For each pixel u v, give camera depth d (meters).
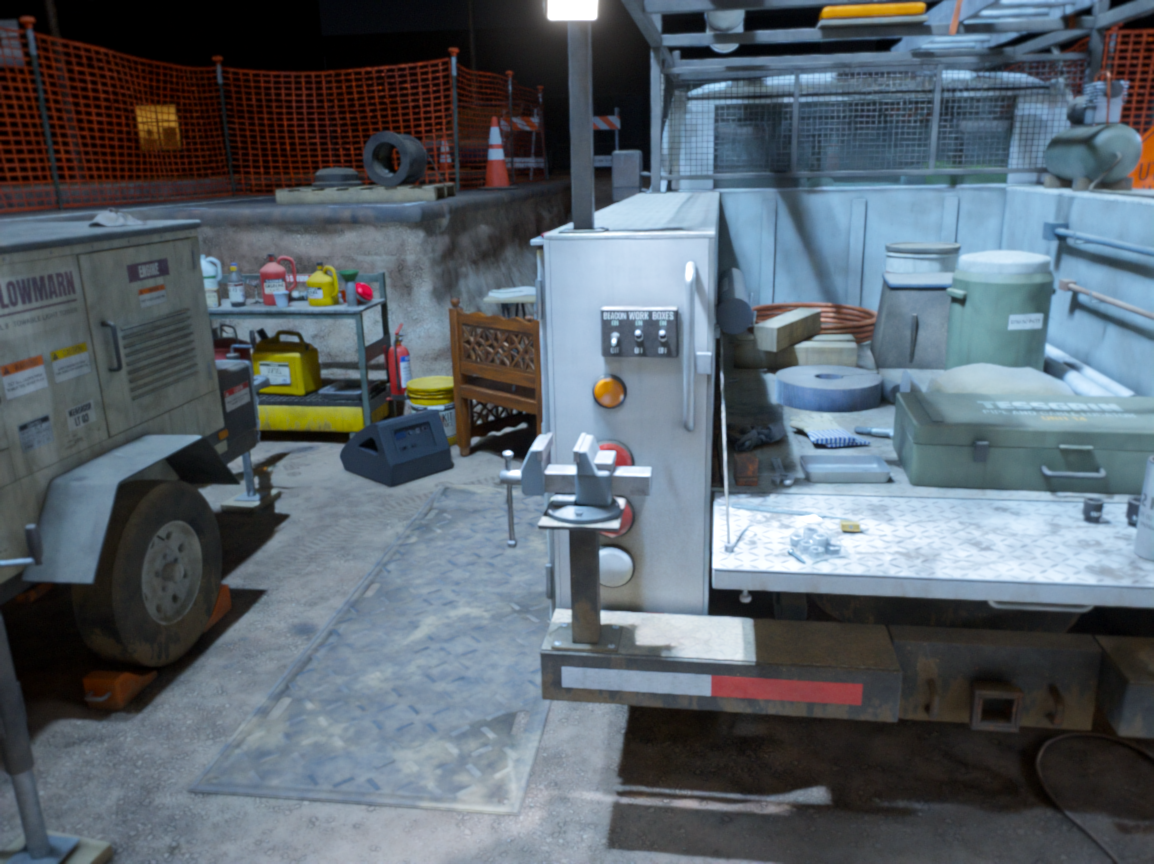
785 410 2.835
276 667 3.077
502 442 5.498
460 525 4.238
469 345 5.153
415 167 7.083
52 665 3.123
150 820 2.366
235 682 2.992
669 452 2.102
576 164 1.986
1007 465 2.103
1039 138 3.976
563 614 2.203
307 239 6.286
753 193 4.231
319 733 2.705
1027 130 3.974
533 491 1.934
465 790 2.439
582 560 1.991
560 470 1.959
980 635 2.063
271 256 5.417
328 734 2.699
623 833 2.281
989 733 2.641
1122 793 2.381
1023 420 2.134
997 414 2.188
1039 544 1.827
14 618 3.458
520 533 4.130
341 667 3.059
